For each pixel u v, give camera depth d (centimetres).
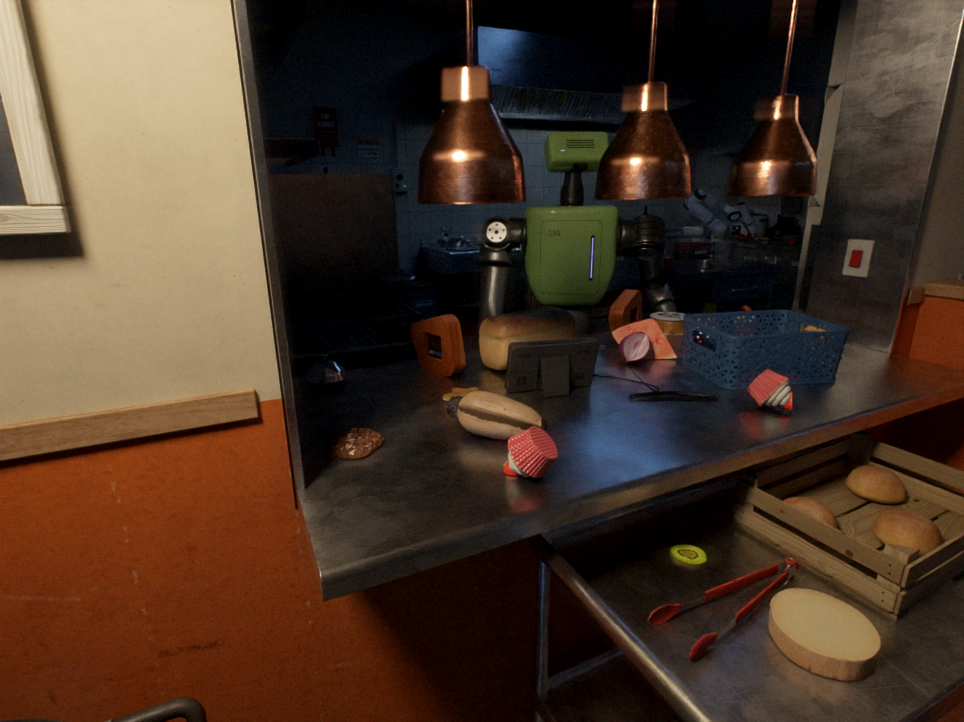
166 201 59.5
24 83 50.6
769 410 98.1
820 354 108.7
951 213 127.9
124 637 69.7
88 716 70.3
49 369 58.8
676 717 94.3
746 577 77.8
